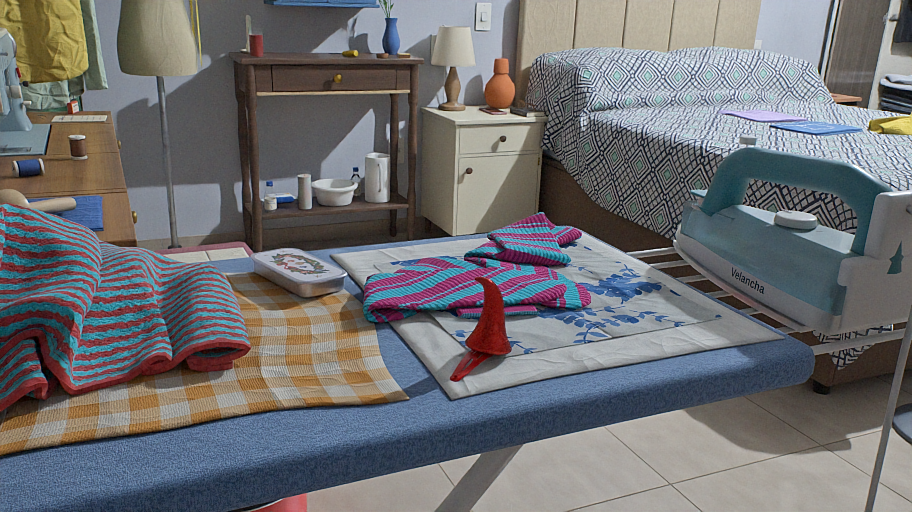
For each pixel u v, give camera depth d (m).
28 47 2.155
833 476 1.949
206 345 0.520
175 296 0.609
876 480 0.696
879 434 2.147
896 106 4.620
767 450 2.047
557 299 0.649
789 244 0.712
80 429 0.453
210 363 0.525
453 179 3.357
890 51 4.669
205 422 0.467
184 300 0.588
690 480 1.907
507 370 0.540
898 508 1.839
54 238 0.570
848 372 2.283
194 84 3.191
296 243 3.550
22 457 0.429
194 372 0.524
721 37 4.082
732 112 3.284
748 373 0.566
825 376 2.264
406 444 0.462
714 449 2.042
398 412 0.484
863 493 1.888
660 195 2.811
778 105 3.614
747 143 0.788
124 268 0.597
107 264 0.605
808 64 3.773
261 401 0.489
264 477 0.430
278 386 0.508
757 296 0.736
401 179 3.686
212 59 3.190
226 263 0.732
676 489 1.872
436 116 3.429
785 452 2.042
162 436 0.452
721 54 3.655
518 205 3.518
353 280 0.700
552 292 0.651
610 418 0.522
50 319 0.503
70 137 1.559
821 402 2.304
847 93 4.581
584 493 1.841
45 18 2.140
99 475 0.415
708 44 4.062
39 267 0.553
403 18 3.457
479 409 0.491
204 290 0.594
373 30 3.419
